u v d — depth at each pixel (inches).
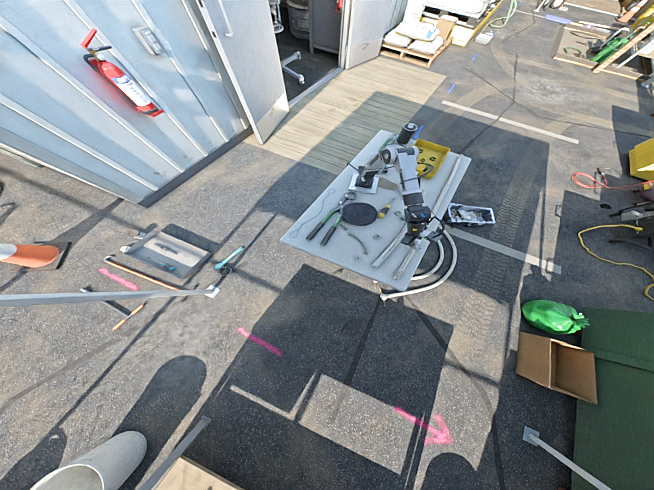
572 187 86.86
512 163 90.86
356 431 46.11
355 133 92.01
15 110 35.89
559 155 95.88
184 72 53.40
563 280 66.91
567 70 137.10
